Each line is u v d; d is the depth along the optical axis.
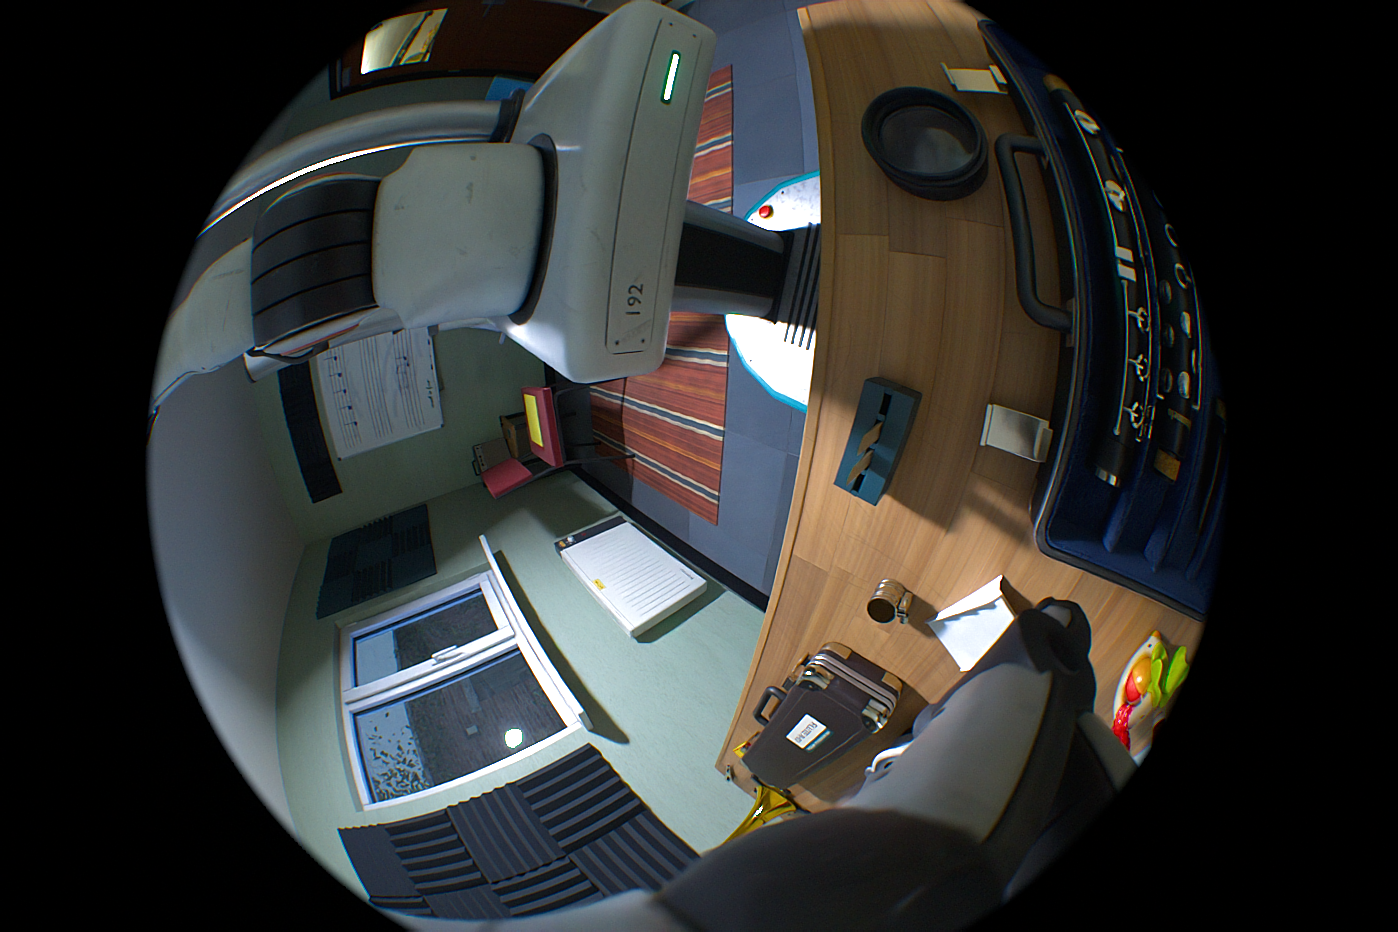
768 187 0.851
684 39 0.079
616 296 0.176
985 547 0.171
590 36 0.074
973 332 0.146
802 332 0.725
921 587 0.217
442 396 1.976
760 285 0.677
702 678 1.079
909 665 0.234
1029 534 0.142
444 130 0.140
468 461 2.279
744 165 0.867
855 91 0.112
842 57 0.094
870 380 0.185
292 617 0.782
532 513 2.043
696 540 1.745
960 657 0.191
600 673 1.076
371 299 0.135
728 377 1.272
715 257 0.554
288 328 0.079
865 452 0.201
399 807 0.344
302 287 0.076
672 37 0.075
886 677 0.245
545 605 1.363
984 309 0.135
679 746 0.826
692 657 1.168
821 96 0.132
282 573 0.885
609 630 1.272
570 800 0.598
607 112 0.104
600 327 0.182
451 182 0.112
